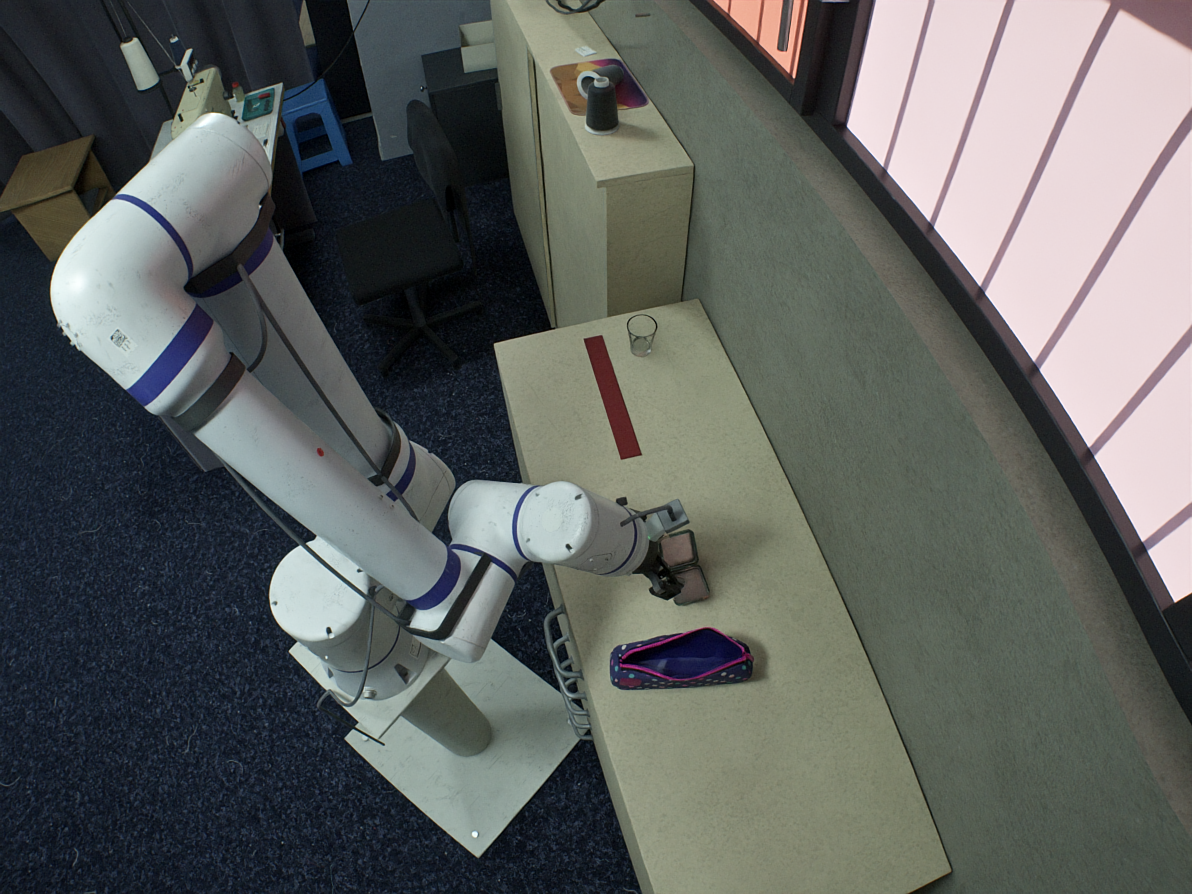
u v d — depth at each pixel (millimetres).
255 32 3031
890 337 851
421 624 839
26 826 1662
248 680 1980
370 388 2590
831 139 968
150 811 1715
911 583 933
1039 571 653
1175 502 543
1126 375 581
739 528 1241
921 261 848
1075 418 670
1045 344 693
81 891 1577
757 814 977
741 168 1144
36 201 2762
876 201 907
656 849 950
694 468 1307
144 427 2495
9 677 1907
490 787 1833
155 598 2109
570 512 848
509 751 1892
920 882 899
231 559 2203
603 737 1073
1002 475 691
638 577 1192
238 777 1807
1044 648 659
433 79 2808
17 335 2803
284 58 3306
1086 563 628
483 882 1691
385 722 1115
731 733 1048
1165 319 515
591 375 1421
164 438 2467
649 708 1071
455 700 1498
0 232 3280
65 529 2234
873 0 782
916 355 804
